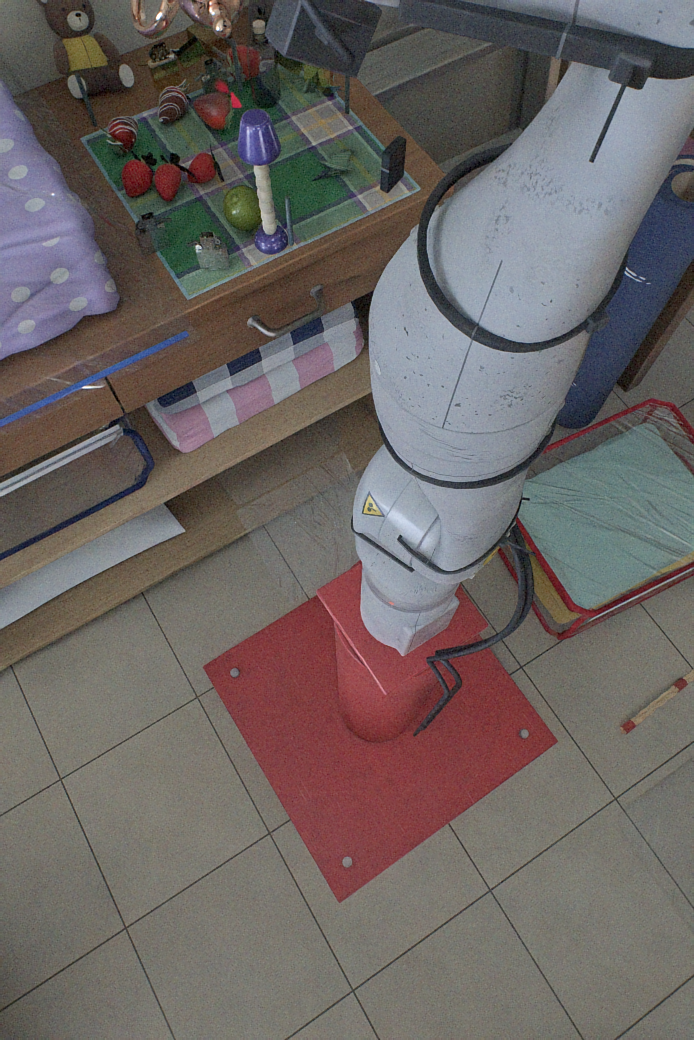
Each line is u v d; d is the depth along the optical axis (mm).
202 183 917
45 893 1316
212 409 1199
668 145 160
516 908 1306
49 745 1417
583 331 248
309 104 973
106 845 1347
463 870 1330
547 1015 1242
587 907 1306
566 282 207
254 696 1441
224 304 864
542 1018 1241
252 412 1252
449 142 1546
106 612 1522
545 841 1349
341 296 993
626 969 1269
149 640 1499
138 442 1115
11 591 1378
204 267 857
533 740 1408
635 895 1314
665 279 1226
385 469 490
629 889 1318
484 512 399
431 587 590
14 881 1323
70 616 1441
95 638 1500
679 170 1127
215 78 948
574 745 1416
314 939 1287
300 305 960
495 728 1417
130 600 1532
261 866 1333
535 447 341
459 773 1384
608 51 134
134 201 905
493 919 1299
